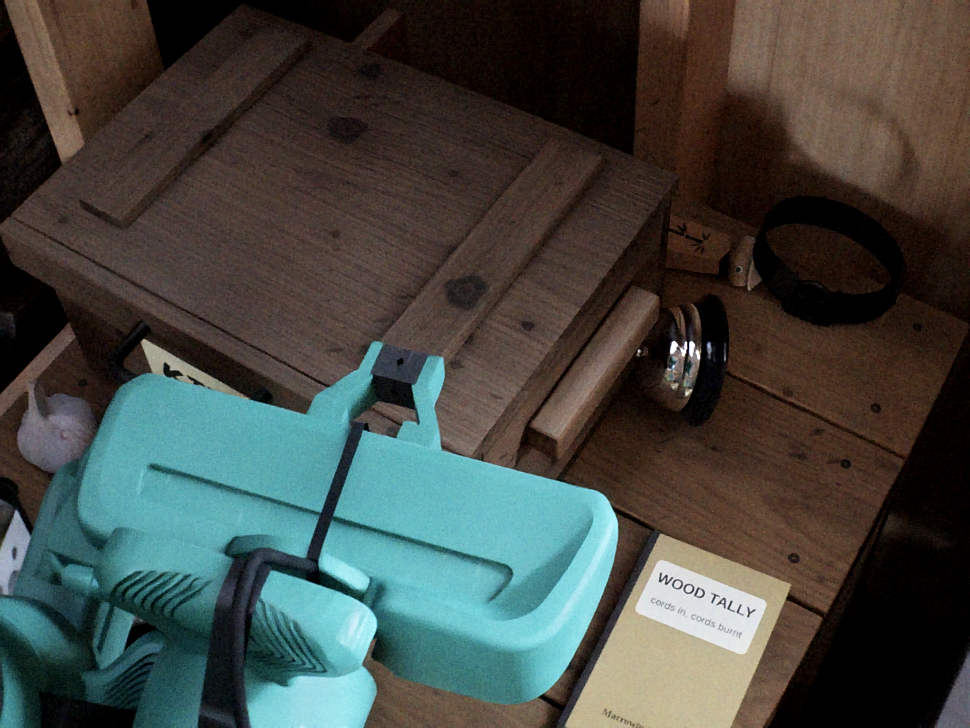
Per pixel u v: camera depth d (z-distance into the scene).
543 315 0.723
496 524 0.467
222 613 0.390
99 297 0.764
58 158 0.956
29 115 0.917
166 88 0.850
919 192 0.976
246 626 0.388
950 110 0.904
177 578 0.396
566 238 0.755
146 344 0.823
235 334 0.725
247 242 0.764
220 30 0.882
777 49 0.958
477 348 0.712
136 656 0.482
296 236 0.765
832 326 0.915
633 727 0.742
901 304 0.924
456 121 0.816
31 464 0.876
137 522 0.473
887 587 1.385
